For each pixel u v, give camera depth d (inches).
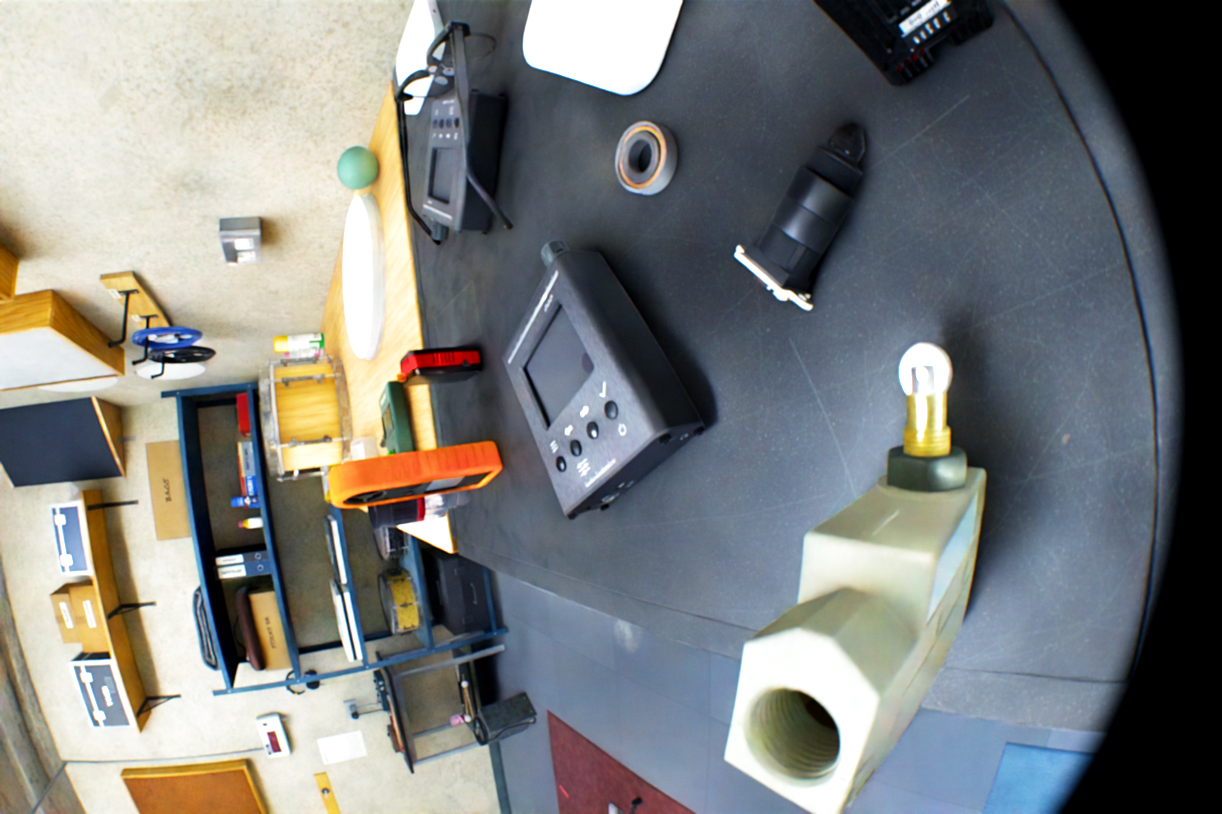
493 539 14.34
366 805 96.86
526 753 96.92
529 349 9.07
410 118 17.95
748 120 4.88
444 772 106.46
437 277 16.61
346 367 40.54
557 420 8.39
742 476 5.92
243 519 99.50
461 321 14.94
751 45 4.43
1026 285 2.21
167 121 19.82
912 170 3.09
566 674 77.61
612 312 7.16
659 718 54.25
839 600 2.19
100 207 24.92
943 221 2.92
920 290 3.33
